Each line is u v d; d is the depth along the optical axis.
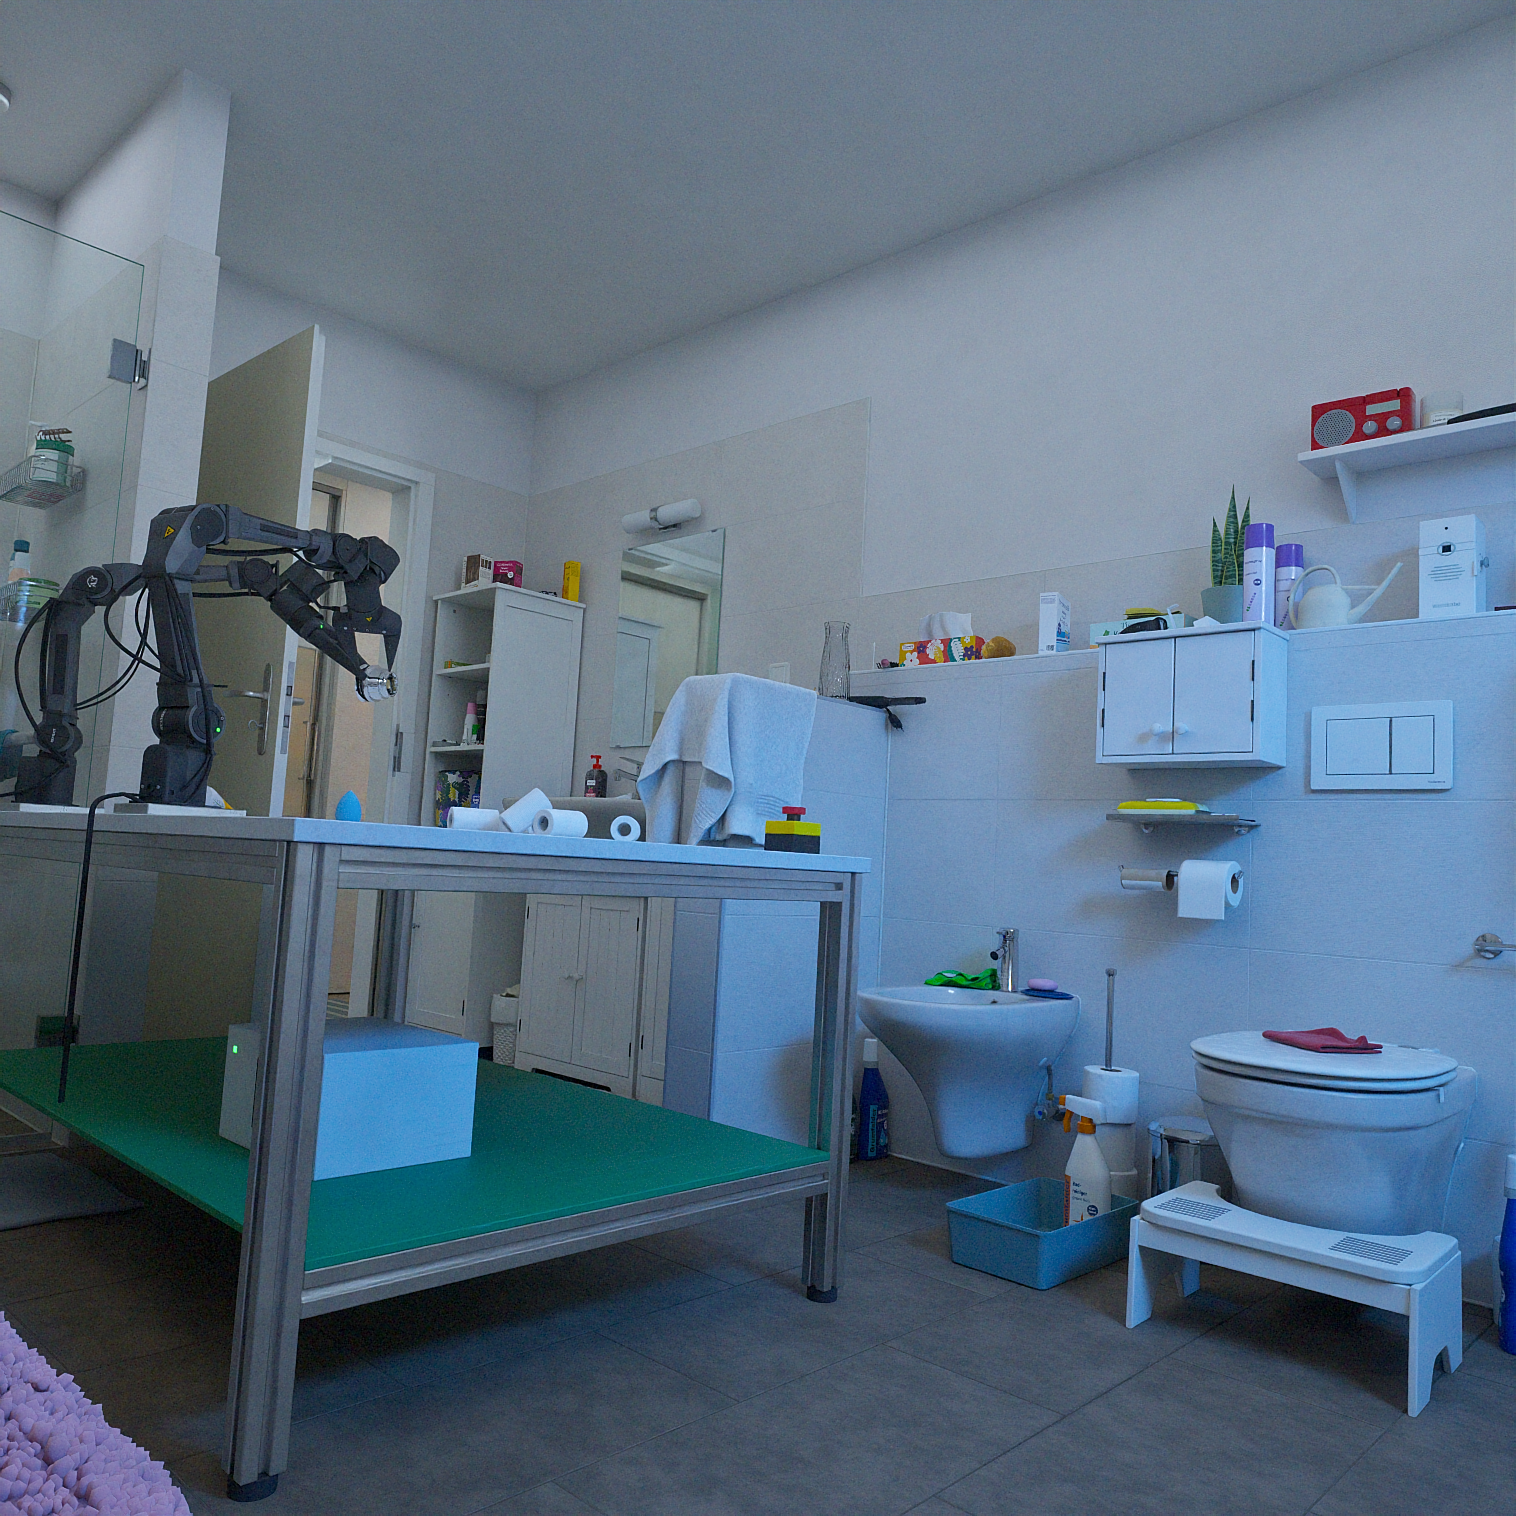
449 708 4.297
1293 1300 2.031
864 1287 1.980
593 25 2.599
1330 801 2.314
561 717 4.222
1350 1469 1.439
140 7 2.620
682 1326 1.770
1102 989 2.595
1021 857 2.766
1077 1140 2.272
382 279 3.813
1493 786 2.127
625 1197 1.603
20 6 2.638
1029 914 2.737
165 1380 1.503
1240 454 2.709
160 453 2.748
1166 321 2.869
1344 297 2.587
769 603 3.672
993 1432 1.484
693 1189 1.694
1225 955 2.421
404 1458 1.343
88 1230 2.052
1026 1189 2.339
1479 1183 2.079
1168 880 2.468
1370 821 2.260
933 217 3.281
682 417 4.063
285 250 3.661
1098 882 2.628
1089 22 2.508
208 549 1.798
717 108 2.860
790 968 2.770
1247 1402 1.613
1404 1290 1.629
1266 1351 1.797
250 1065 1.754
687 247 3.512
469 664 4.310
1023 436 3.114
